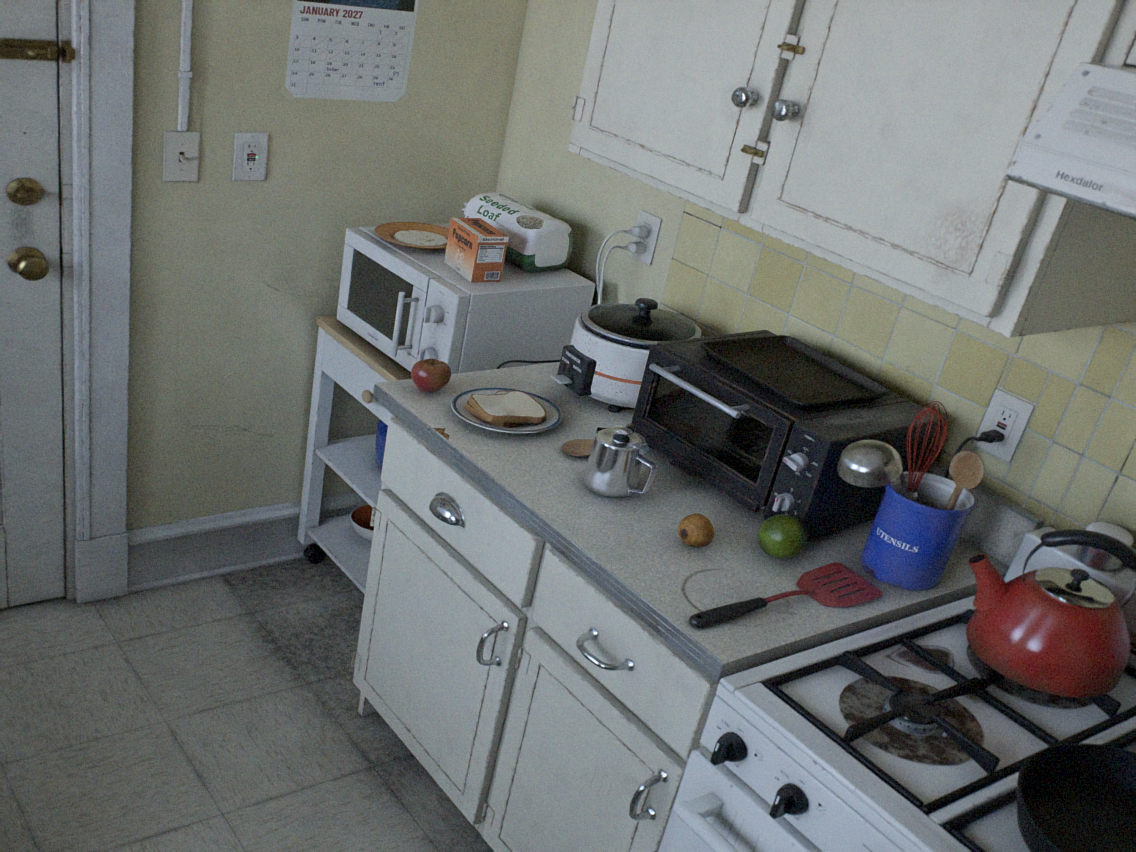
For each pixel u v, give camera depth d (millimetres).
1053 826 1303
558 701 1878
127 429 2633
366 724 2557
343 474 2804
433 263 2476
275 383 2809
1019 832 1337
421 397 2132
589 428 2117
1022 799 1273
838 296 2086
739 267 2266
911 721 1466
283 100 2465
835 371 1993
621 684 1738
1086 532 1538
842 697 1518
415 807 2355
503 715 2047
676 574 1703
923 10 1490
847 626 1653
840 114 1616
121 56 2226
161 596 2868
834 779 1374
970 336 1889
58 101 2239
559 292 2466
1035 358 1803
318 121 2532
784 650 1589
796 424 1773
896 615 1718
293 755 2438
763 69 1713
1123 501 1726
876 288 2018
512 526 1907
